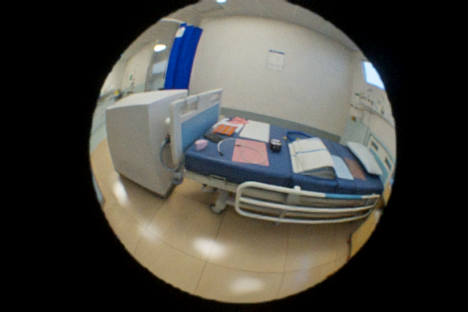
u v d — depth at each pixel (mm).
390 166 654
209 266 684
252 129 1290
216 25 1828
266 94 2428
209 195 1371
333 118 2323
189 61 2123
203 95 1033
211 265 697
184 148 941
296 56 1957
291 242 957
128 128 788
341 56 1599
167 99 916
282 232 1064
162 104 865
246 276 636
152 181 1007
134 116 737
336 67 1802
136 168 972
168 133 867
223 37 1990
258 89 2413
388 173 628
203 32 1940
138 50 2388
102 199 584
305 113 2430
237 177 823
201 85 2545
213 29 1892
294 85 2241
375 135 1199
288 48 1909
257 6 1067
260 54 2085
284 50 1950
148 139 813
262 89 2399
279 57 2040
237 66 2271
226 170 815
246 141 1067
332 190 748
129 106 700
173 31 2108
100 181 836
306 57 1912
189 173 902
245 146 980
